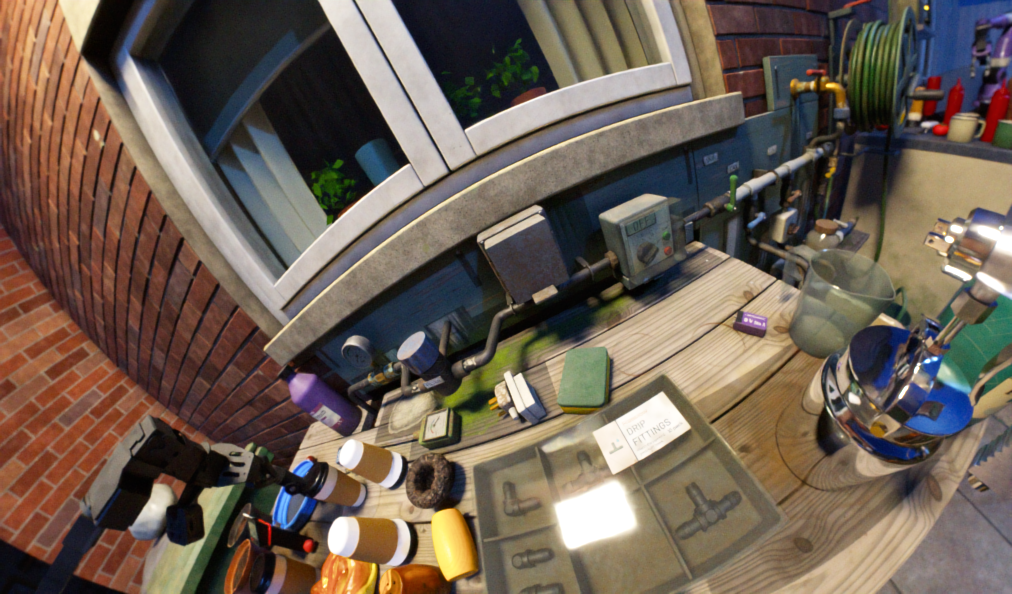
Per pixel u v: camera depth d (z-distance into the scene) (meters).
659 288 0.385
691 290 0.341
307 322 0.359
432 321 0.432
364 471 0.250
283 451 0.695
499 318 0.378
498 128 0.334
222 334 0.357
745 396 0.184
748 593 0.059
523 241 0.285
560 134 0.363
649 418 0.193
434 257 0.350
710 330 0.273
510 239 0.281
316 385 0.395
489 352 0.319
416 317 0.421
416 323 0.428
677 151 0.328
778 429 0.131
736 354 0.222
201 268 0.267
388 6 0.184
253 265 0.345
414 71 0.257
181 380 0.390
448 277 0.392
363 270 0.335
